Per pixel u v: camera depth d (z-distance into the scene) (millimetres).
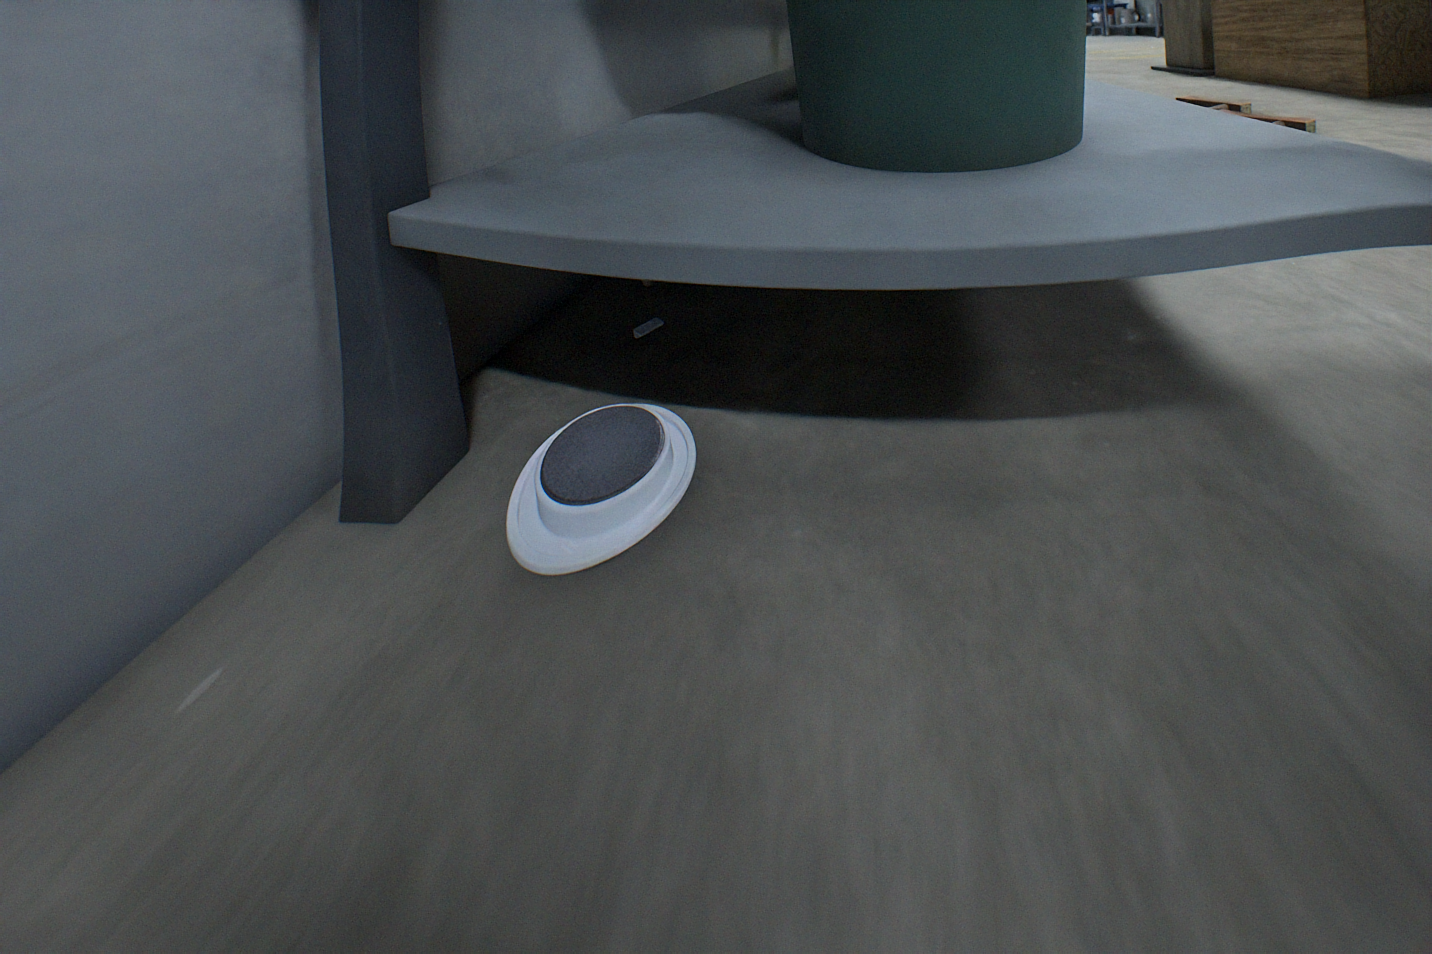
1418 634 158
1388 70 1042
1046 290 421
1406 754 139
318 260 219
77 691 174
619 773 133
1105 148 301
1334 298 330
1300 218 164
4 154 151
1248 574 167
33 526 161
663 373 327
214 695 166
